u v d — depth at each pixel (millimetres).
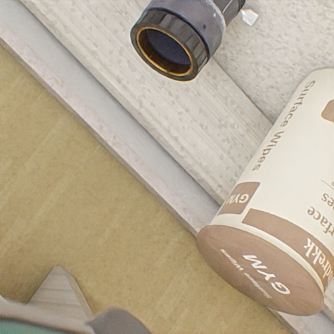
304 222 682
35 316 79
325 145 712
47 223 786
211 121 842
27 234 775
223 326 884
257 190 701
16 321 74
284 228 677
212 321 877
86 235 807
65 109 805
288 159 710
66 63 800
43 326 79
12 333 72
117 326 95
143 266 838
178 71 746
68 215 798
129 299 827
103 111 818
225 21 736
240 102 863
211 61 848
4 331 72
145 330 103
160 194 842
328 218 692
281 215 682
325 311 921
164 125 812
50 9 756
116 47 790
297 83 809
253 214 687
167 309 849
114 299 818
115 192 827
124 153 823
